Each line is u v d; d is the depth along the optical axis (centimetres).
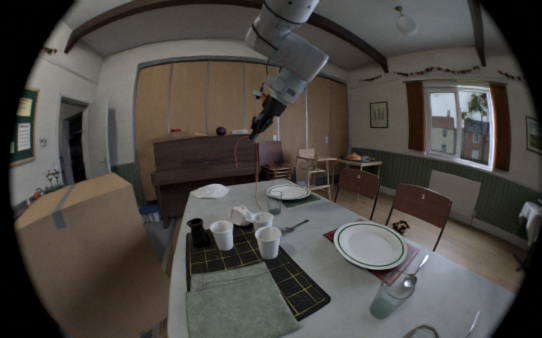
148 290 51.9
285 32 25.3
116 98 134.7
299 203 78.6
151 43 133.2
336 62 281.3
